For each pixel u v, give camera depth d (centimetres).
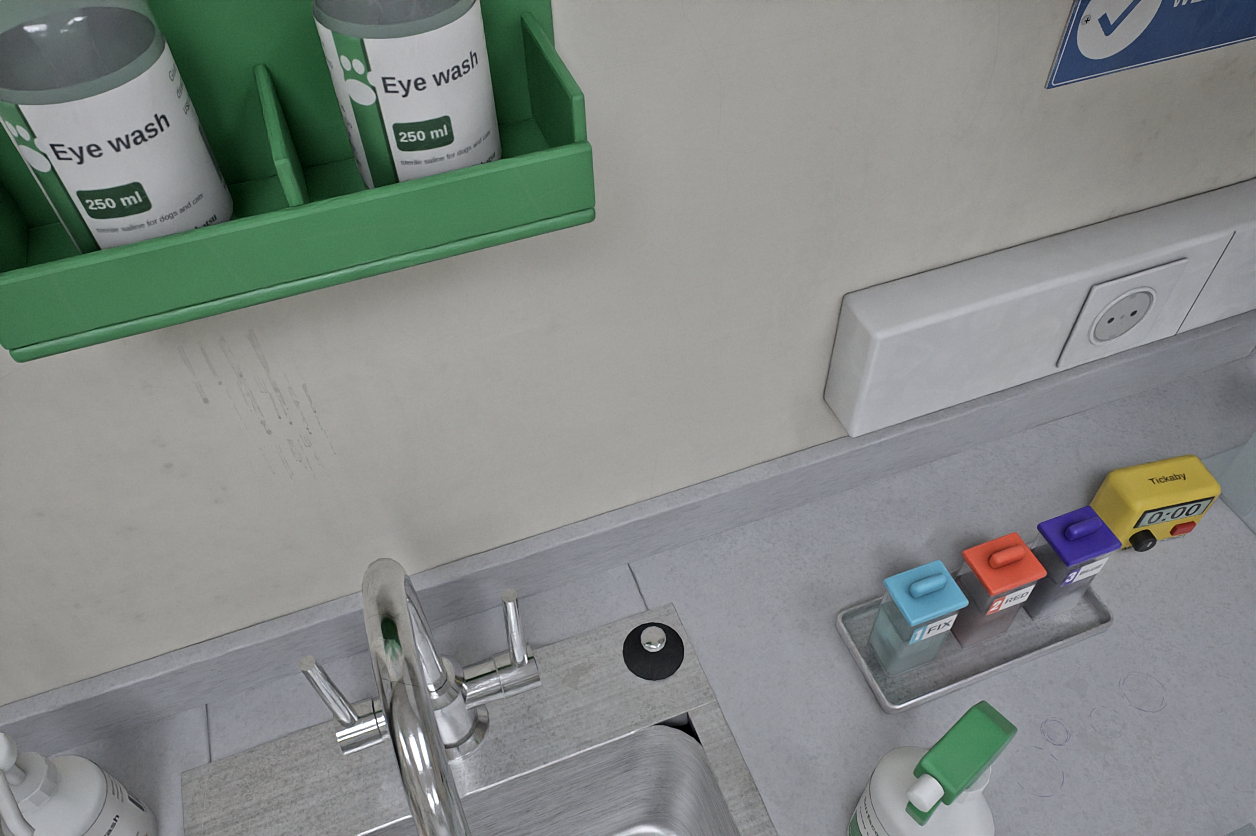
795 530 79.7
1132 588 75.6
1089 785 65.5
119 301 36.0
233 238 35.8
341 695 60.0
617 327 59.7
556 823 74.1
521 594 75.3
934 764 44.7
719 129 51.4
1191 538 78.5
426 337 54.6
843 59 51.1
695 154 52.1
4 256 37.0
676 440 70.7
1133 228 69.0
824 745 67.7
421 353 55.4
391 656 42.2
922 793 43.9
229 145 41.6
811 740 67.9
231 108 40.5
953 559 77.6
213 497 57.7
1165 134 65.5
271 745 68.2
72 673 64.9
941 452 83.5
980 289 65.0
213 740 68.7
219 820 64.9
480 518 69.0
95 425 50.7
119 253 34.7
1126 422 86.8
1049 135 61.3
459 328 55.0
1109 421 87.0
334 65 35.8
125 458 53.0
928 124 56.8
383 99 35.8
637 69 47.0
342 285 49.9
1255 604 74.4
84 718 66.3
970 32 52.9
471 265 52.0
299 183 37.1
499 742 68.1
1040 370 73.2
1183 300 73.3
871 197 59.5
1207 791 65.1
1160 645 72.3
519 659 64.1
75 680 65.6
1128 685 70.2
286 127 40.1
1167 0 56.1
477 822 69.0
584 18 44.0
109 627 62.9
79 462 52.1
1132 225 69.3
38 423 49.3
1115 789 65.3
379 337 53.4
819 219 59.3
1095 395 86.3
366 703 63.5
